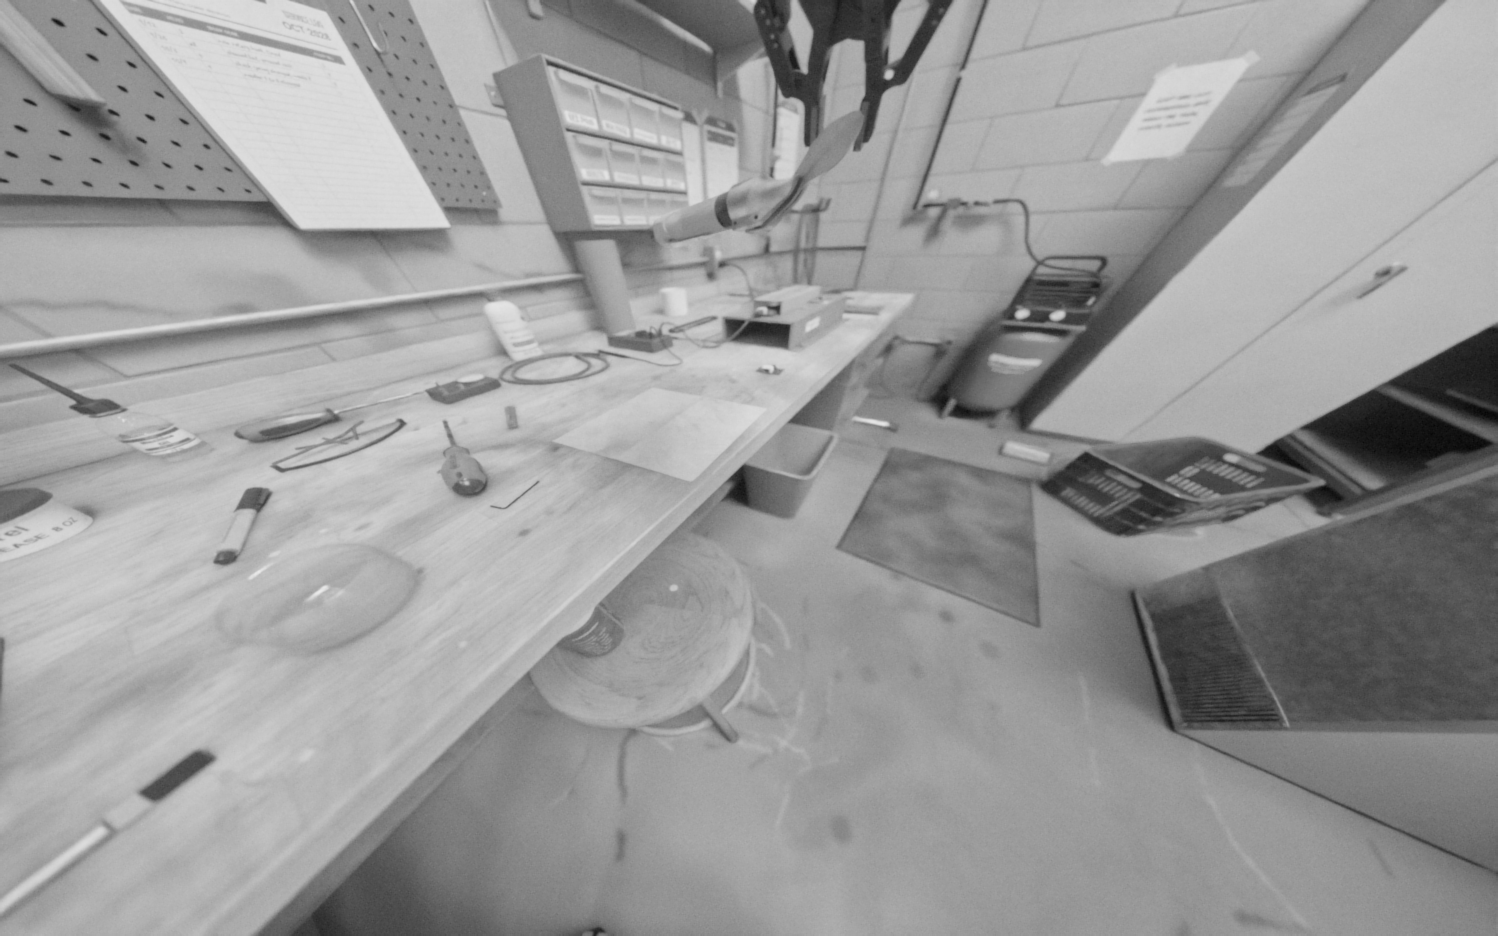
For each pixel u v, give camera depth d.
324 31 0.440
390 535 0.312
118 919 0.136
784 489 1.176
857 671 0.884
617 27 0.737
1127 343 1.381
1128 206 1.386
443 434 0.473
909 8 1.299
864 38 0.221
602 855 0.634
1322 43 1.008
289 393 0.551
